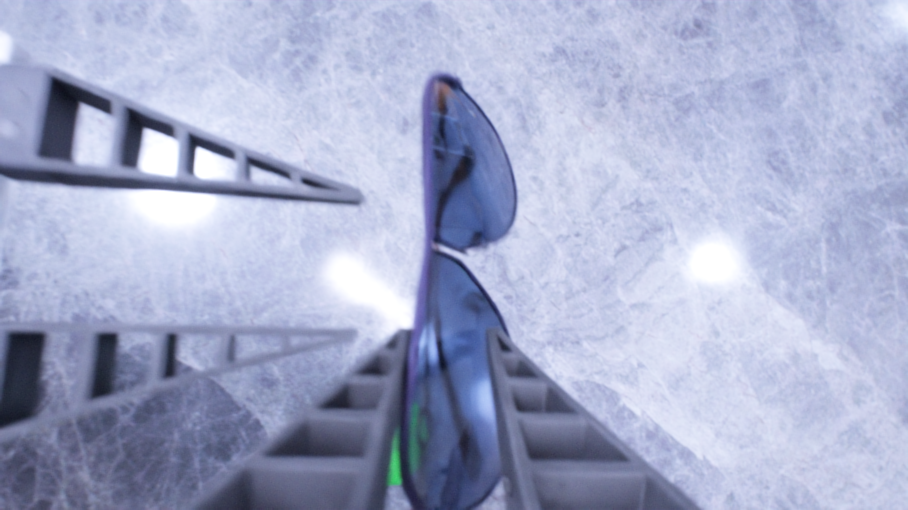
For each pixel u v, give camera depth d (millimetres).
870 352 458
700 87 514
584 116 508
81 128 508
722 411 448
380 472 82
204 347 462
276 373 457
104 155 502
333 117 509
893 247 478
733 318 465
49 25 533
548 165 497
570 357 458
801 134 503
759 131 504
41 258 480
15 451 444
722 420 446
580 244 480
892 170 494
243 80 519
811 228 482
